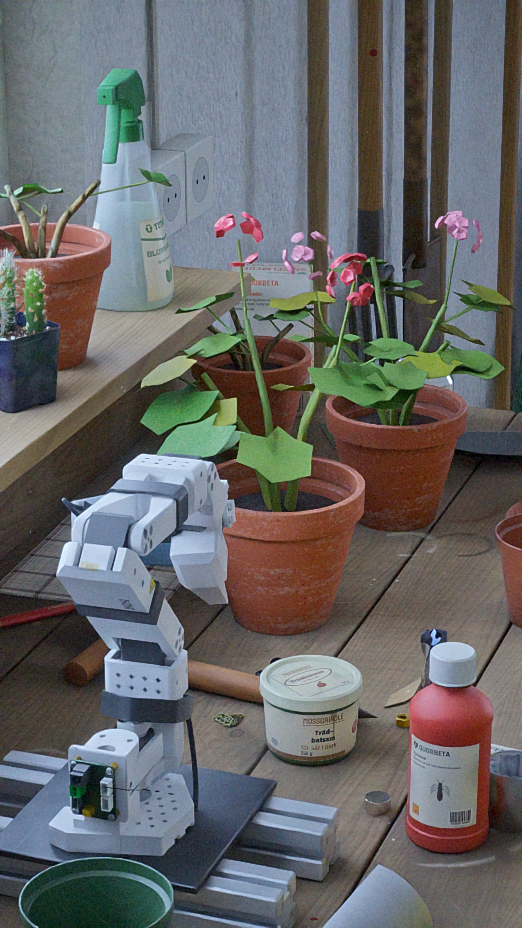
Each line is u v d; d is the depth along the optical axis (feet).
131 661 5.253
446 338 12.506
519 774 5.599
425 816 5.410
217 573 5.529
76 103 7.505
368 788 5.739
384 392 6.381
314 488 6.767
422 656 6.456
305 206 9.870
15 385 6.262
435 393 7.450
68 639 6.574
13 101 7.581
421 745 5.359
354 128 10.426
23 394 6.293
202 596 5.675
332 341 6.662
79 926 4.904
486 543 7.228
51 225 6.788
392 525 7.302
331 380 6.378
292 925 5.127
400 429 7.090
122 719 5.201
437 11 10.821
